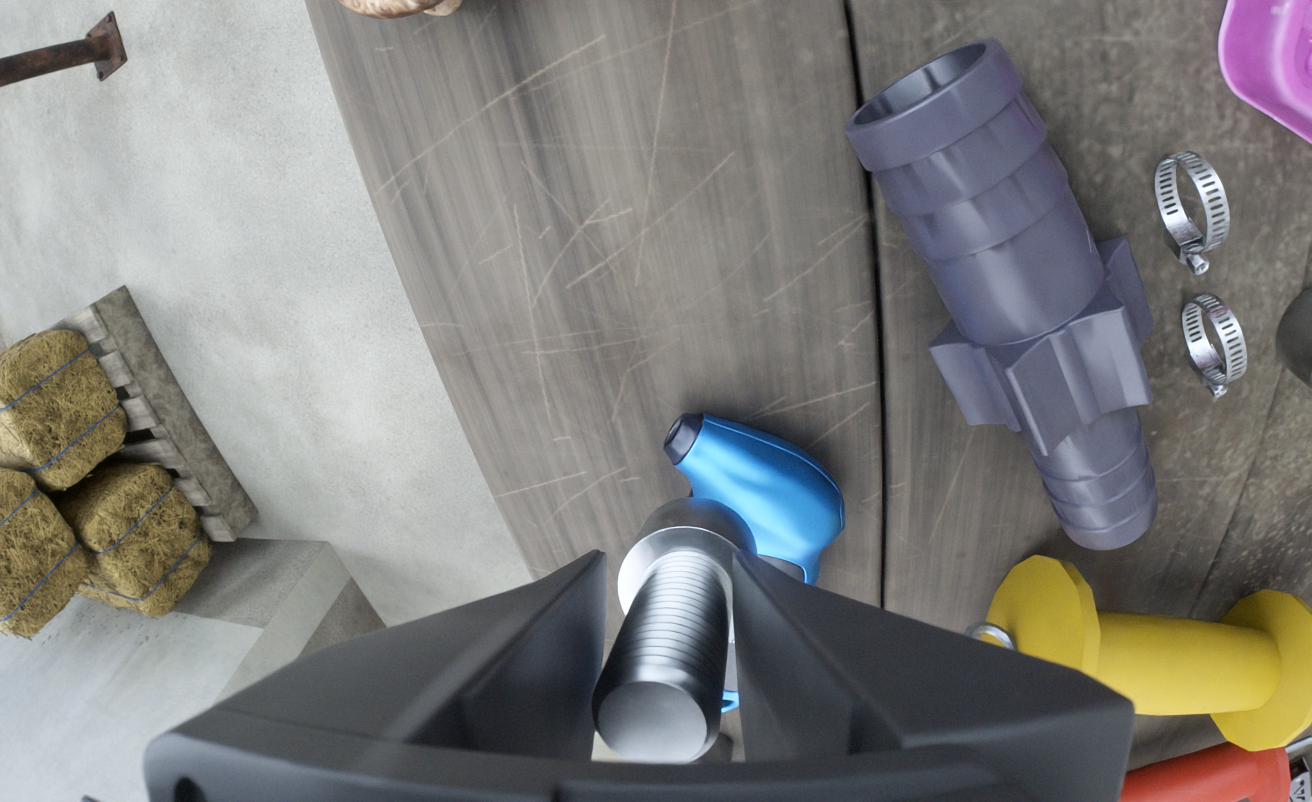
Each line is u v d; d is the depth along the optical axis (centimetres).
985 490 19.0
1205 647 16.1
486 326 19.0
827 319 16.9
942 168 10.4
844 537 21.1
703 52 13.7
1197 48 10.8
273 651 144.4
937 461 18.7
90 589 145.4
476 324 19.1
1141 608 20.6
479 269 18.0
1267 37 8.8
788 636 6.6
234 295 128.7
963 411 14.8
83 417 126.3
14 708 123.7
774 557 18.9
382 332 126.5
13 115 110.4
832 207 15.2
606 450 20.8
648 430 20.0
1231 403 15.4
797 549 18.3
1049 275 10.9
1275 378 14.5
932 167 10.5
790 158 14.8
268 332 132.7
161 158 111.9
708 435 17.7
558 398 20.0
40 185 121.5
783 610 7.2
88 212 123.5
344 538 169.3
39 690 130.3
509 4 13.7
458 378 20.3
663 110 14.7
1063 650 15.8
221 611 152.1
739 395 18.7
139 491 139.0
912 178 10.9
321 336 130.2
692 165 15.3
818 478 17.9
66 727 117.0
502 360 19.6
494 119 15.5
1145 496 13.7
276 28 93.5
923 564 21.1
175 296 132.6
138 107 105.6
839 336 17.1
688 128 14.8
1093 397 11.8
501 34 14.2
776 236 15.9
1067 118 12.7
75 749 110.3
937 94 9.6
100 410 132.5
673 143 15.1
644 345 18.4
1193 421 16.0
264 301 128.0
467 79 15.0
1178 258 12.8
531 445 21.3
